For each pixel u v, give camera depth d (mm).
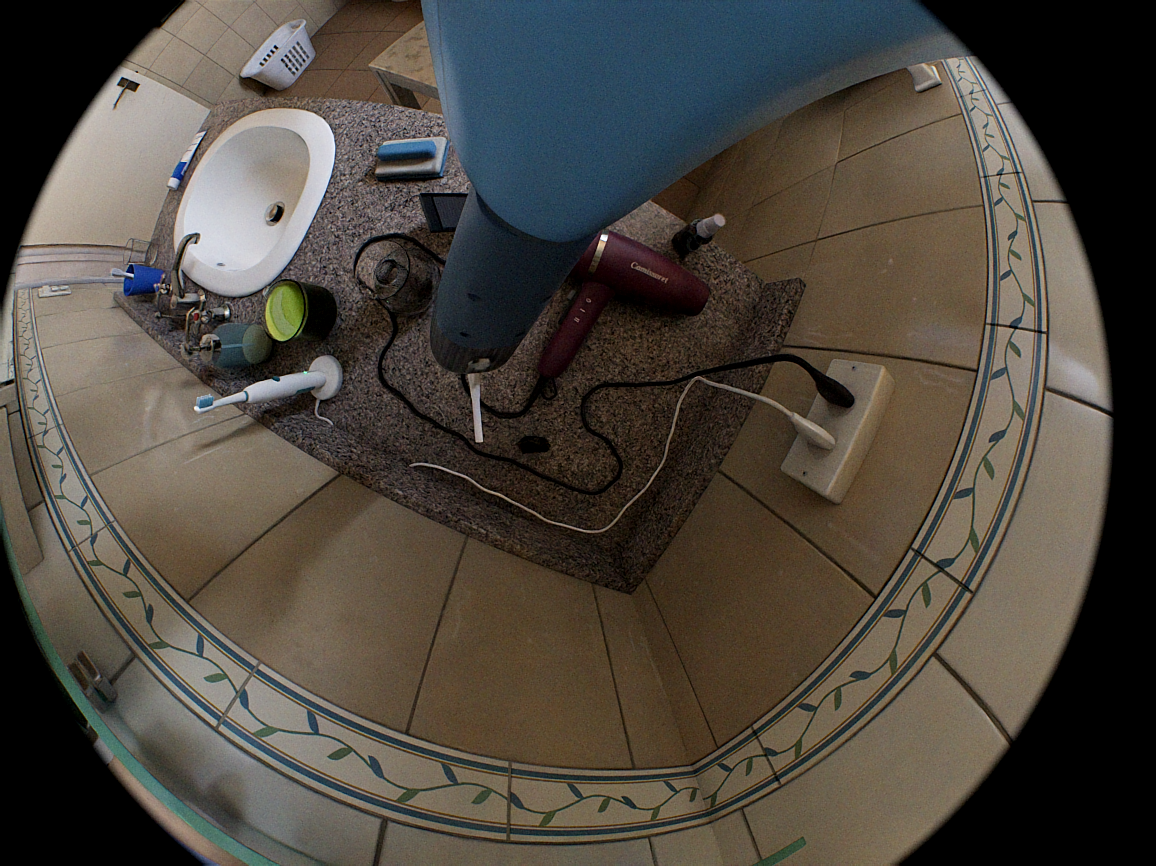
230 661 121
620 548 550
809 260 377
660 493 514
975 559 82
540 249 79
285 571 226
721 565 340
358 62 844
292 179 463
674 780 178
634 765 193
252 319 420
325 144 346
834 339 297
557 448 500
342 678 173
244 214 466
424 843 80
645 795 159
